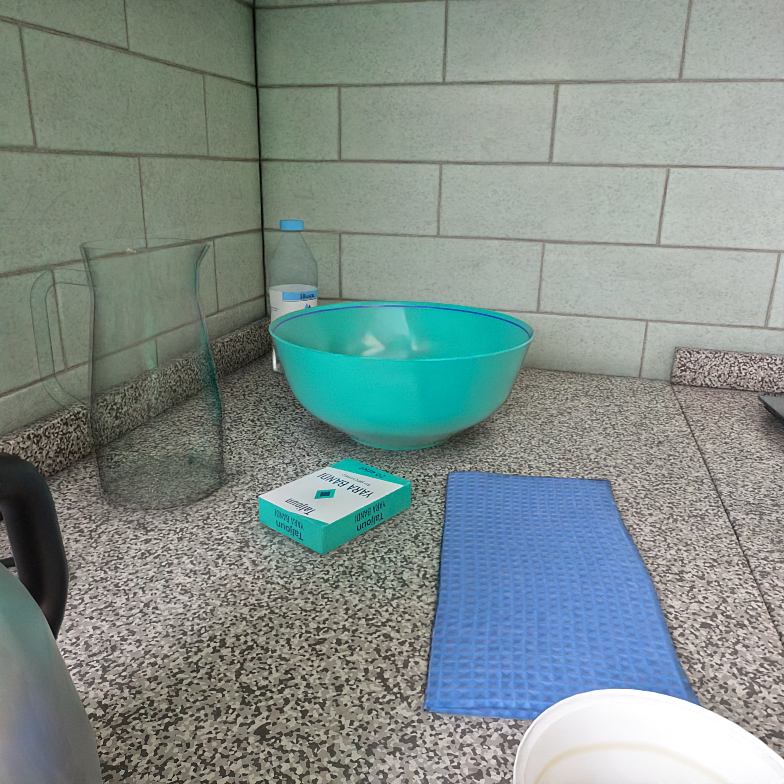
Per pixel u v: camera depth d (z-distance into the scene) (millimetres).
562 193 918
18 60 567
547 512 564
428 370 594
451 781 319
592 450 705
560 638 411
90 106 656
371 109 951
